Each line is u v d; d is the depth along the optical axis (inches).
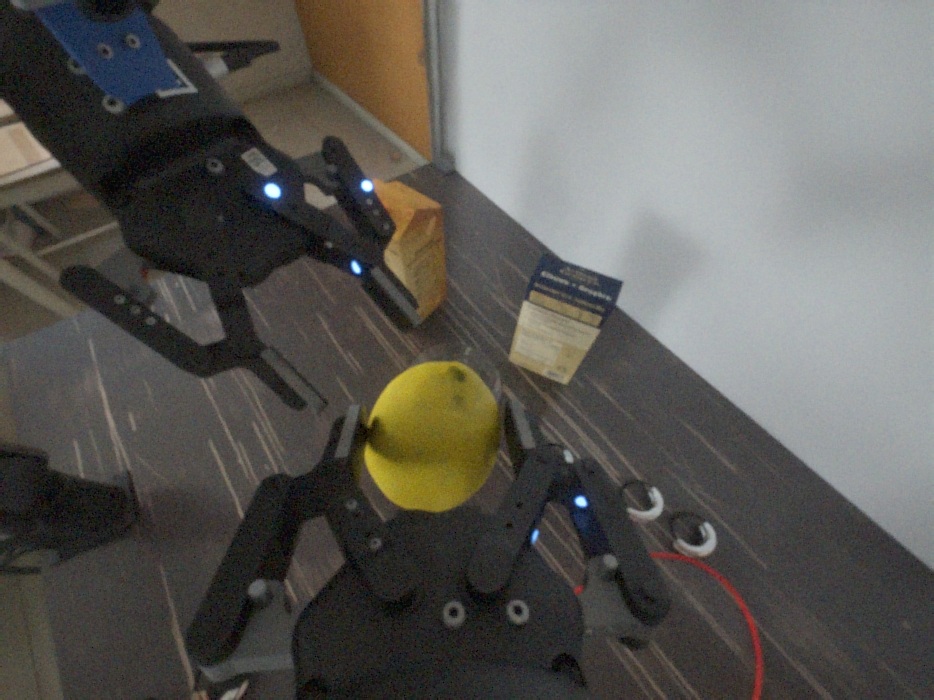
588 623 4.22
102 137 5.22
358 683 2.90
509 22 21.47
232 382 22.99
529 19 20.37
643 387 23.38
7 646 39.04
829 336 16.78
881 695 16.14
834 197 14.16
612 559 4.58
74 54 4.64
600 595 4.49
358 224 8.26
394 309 7.83
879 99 12.02
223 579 4.27
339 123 89.59
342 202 8.10
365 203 7.60
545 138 23.83
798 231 15.64
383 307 8.17
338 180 7.65
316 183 7.73
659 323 24.34
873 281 14.54
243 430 21.48
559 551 18.69
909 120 11.76
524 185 27.77
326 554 18.42
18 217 64.98
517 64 22.56
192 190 6.29
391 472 6.96
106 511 18.13
